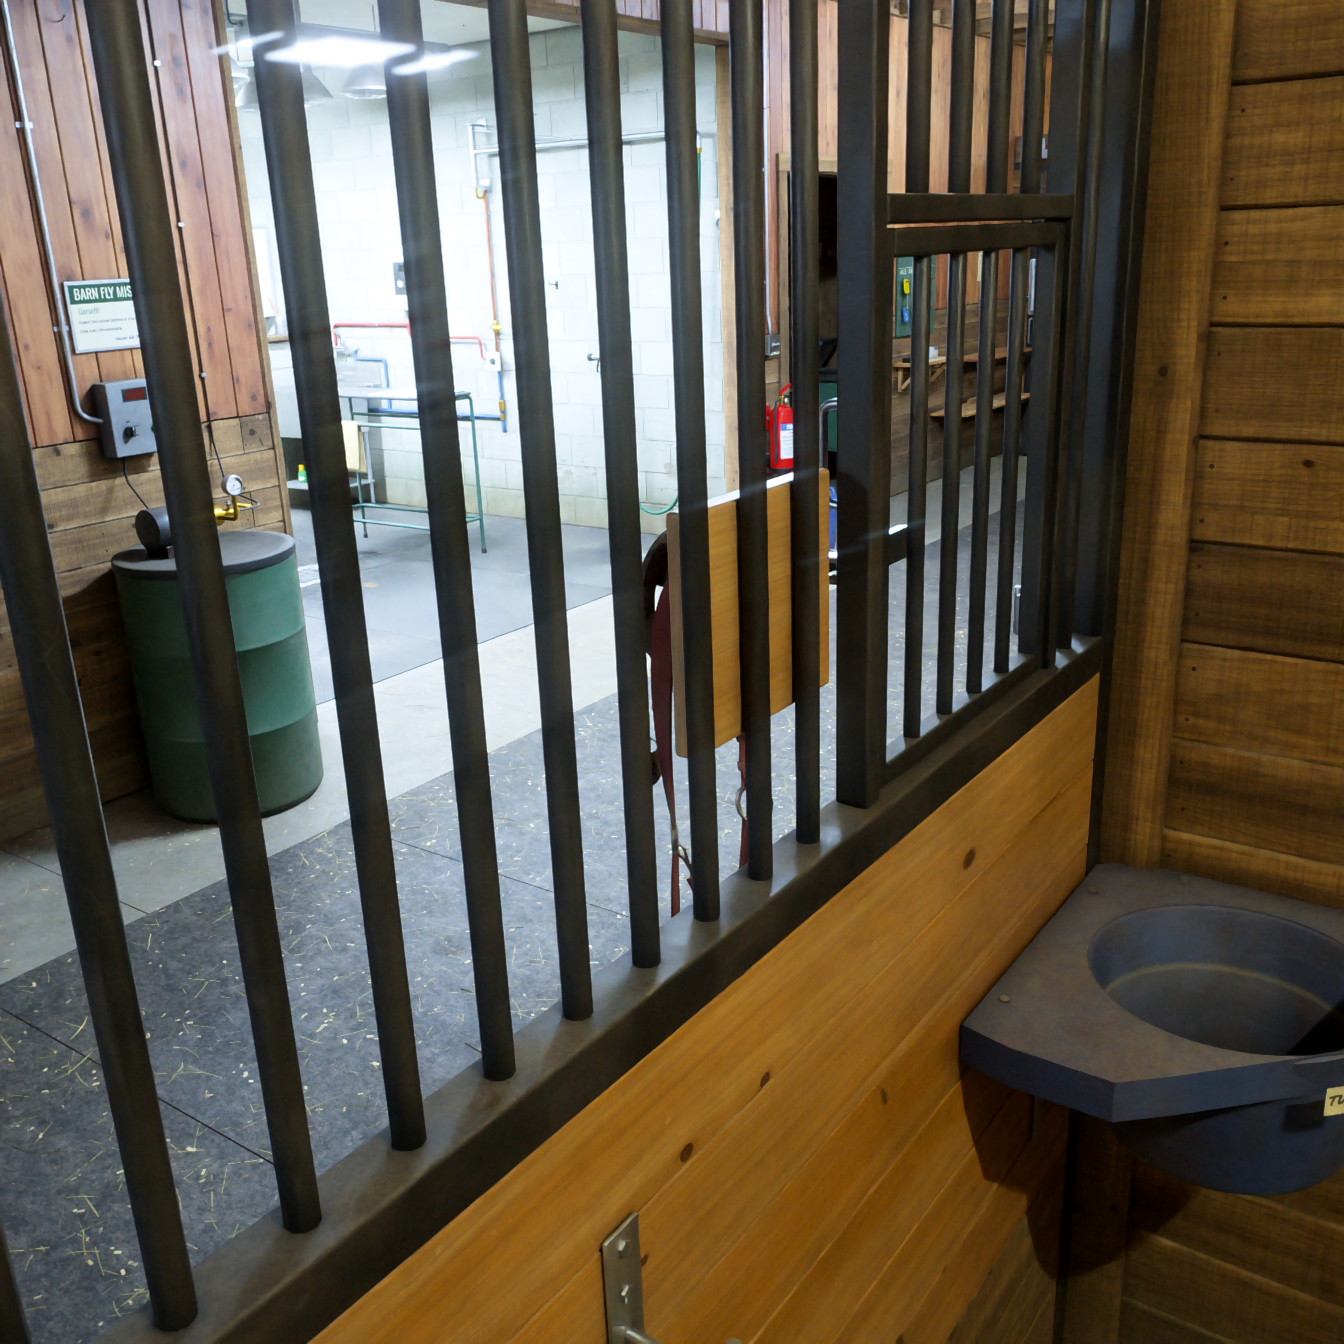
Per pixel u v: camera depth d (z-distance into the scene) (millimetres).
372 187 8896
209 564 614
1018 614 1585
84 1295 2382
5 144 3913
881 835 1246
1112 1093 1403
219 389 4640
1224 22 1502
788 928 1118
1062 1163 1990
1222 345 1618
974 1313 1739
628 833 955
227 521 4753
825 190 10971
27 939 3647
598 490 8487
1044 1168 1910
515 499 8934
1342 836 1701
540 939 3537
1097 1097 1415
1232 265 1587
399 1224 768
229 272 4600
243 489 4785
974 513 1399
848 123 1061
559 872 888
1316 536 1618
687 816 4252
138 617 4137
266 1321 693
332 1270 728
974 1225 1678
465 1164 809
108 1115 2881
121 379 4331
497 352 8623
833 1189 1289
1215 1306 2009
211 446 4649
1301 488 1612
